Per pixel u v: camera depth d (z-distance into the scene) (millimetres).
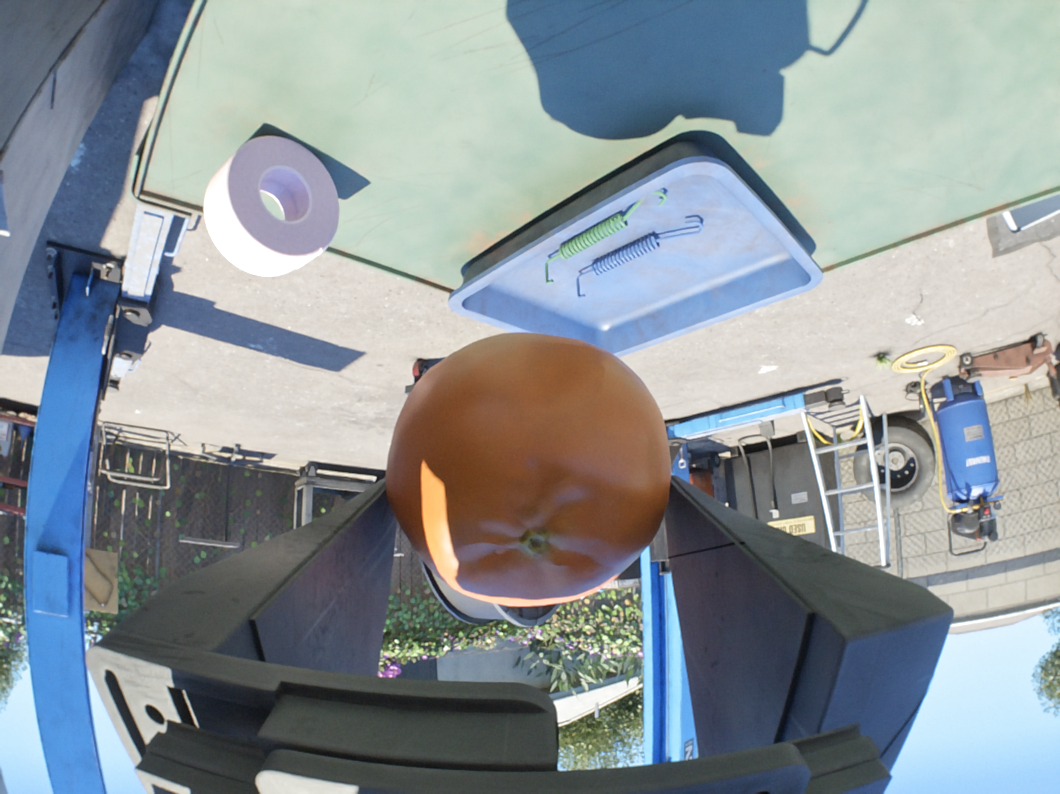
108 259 1447
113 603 3304
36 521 1224
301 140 242
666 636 3721
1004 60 148
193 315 1952
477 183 289
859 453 3779
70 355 1423
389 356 2493
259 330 2142
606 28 187
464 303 373
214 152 238
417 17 179
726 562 90
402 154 262
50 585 1171
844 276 1782
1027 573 2994
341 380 2784
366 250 349
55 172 530
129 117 918
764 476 4365
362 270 1750
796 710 62
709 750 89
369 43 189
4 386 2564
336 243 337
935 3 136
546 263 356
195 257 1556
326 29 178
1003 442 3421
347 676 51
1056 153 192
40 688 1051
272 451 4482
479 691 50
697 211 309
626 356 2566
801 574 72
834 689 55
